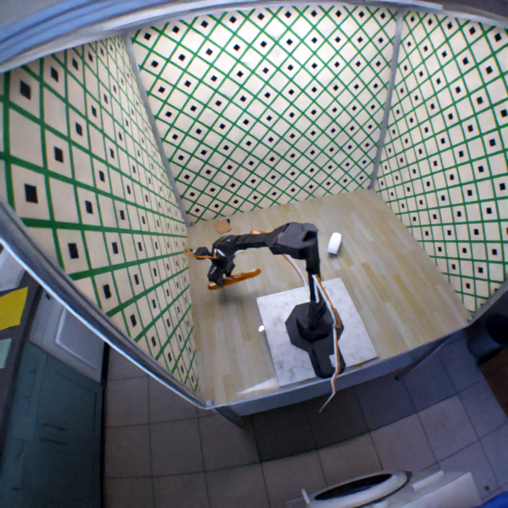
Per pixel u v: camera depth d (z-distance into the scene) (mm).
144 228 692
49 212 294
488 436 1149
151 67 833
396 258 1130
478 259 821
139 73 824
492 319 1448
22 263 234
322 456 1288
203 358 927
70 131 368
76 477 1011
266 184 1338
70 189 354
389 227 1261
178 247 1090
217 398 826
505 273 704
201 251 975
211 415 1515
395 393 1463
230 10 730
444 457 1145
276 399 1346
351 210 1370
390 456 1222
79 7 109
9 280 1220
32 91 267
